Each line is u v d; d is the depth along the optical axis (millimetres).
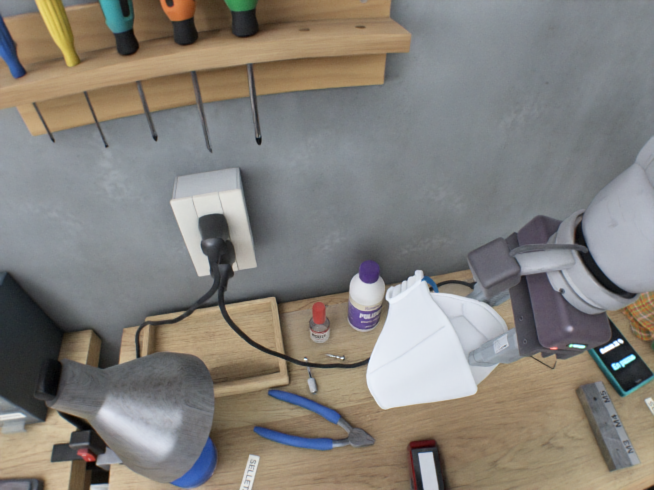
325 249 524
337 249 530
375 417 472
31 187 345
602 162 514
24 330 430
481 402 483
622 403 470
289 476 421
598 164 516
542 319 238
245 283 540
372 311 515
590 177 534
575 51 367
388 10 294
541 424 458
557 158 489
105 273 462
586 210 213
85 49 258
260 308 563
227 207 377
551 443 440
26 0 231
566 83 397
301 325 563
